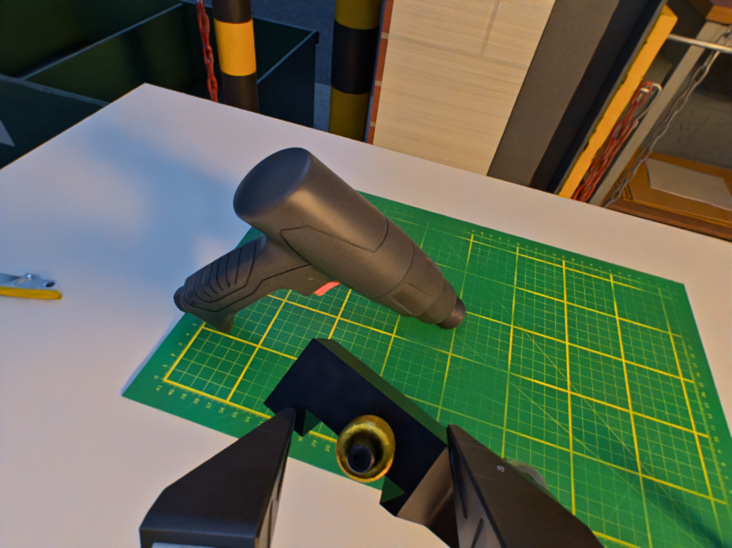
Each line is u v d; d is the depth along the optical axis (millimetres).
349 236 253
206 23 851
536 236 474
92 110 1172
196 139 519
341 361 159
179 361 317
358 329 356
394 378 330
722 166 1970
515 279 420
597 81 672
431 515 159
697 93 1791
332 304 371
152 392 299
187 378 309
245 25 833
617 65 633
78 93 1401
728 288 455
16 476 256
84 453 269
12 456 263
